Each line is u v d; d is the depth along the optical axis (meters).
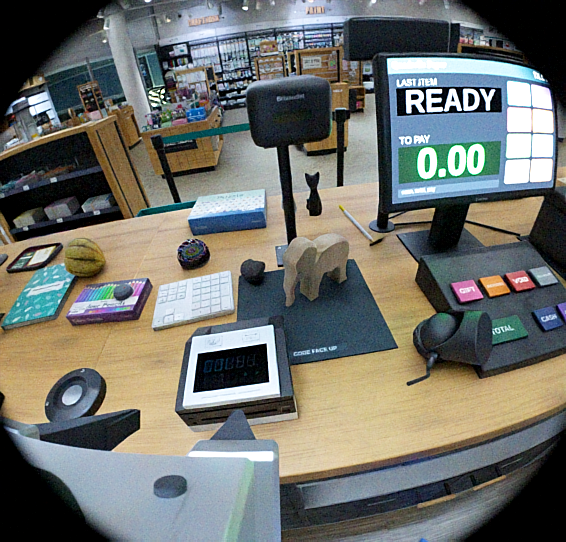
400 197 0.448
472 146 0.423
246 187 3.380
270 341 0.353
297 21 7.711
